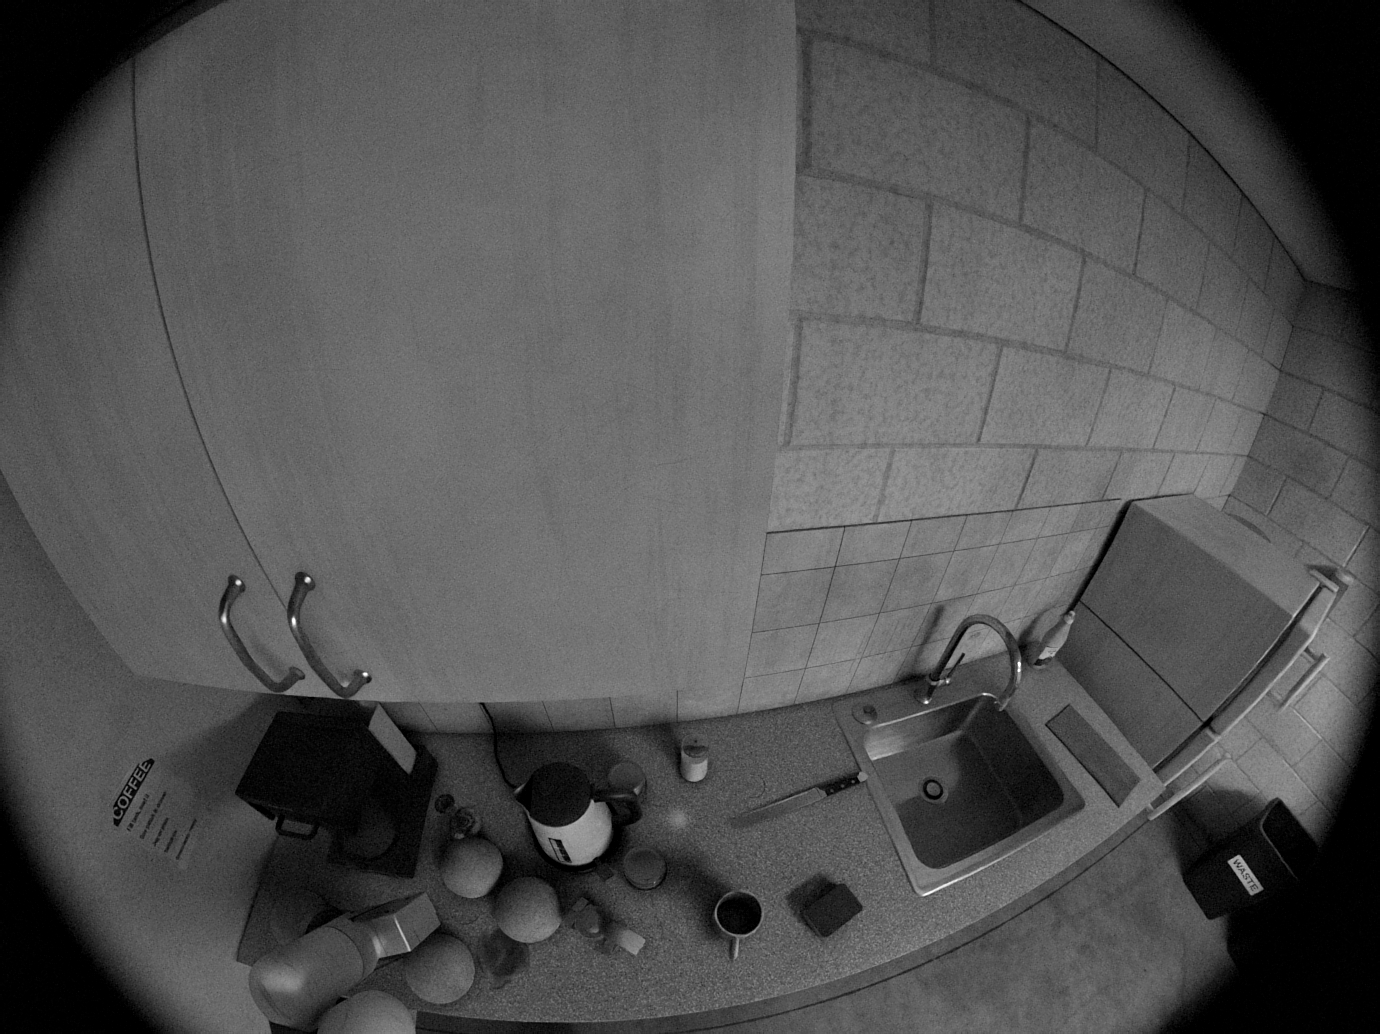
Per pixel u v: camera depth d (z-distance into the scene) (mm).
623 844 695
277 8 87
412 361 224
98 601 261
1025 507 769
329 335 205
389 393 231
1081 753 721
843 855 650
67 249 106
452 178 174
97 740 273
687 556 326
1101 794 616
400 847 609
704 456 284
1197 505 786
